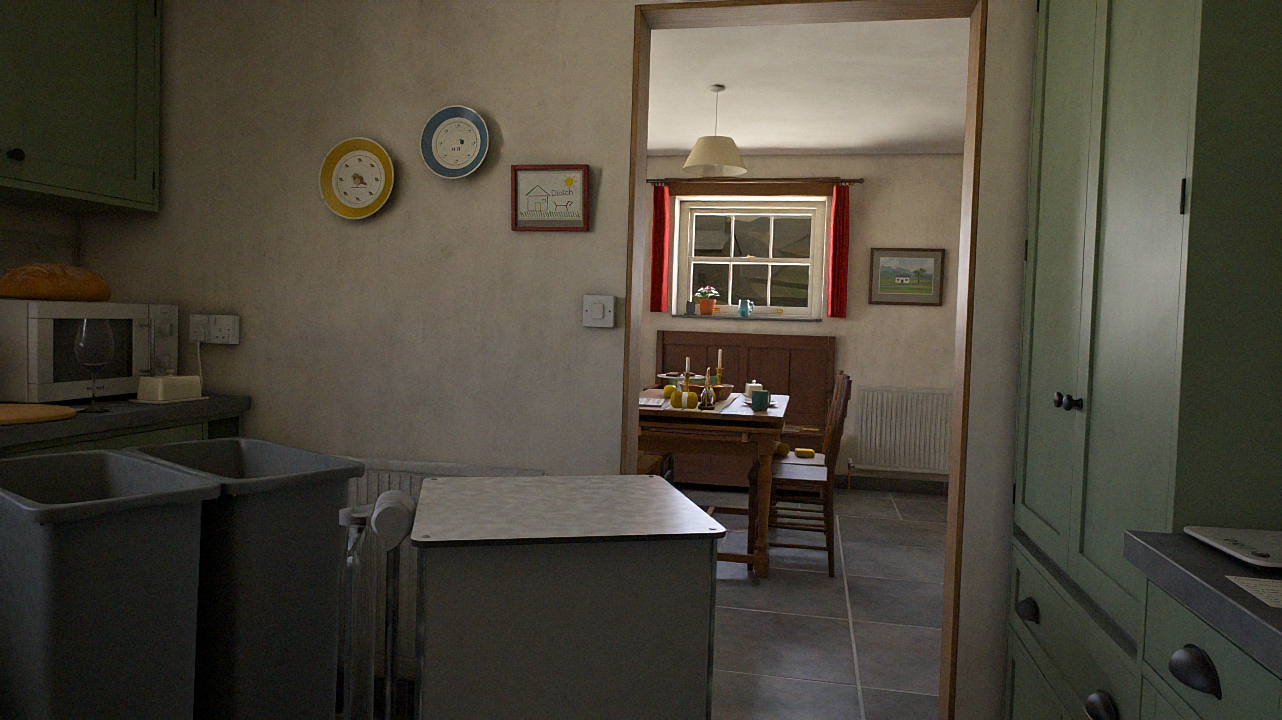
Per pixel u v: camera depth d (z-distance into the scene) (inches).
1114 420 54.99
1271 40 43.31
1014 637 76.99
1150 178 50.63
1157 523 46.92
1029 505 74.97
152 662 52.89
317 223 94.78
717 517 193.34
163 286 99.13
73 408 81.03
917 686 105.91
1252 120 43.60
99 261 100.83
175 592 53.79
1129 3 55.28
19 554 50.54
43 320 80.11
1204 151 44.09
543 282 89.56
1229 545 39.54
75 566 49.16
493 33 89.85
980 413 80.98
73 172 86.68
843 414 148.95
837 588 144.15
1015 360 80.19
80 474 64.90
